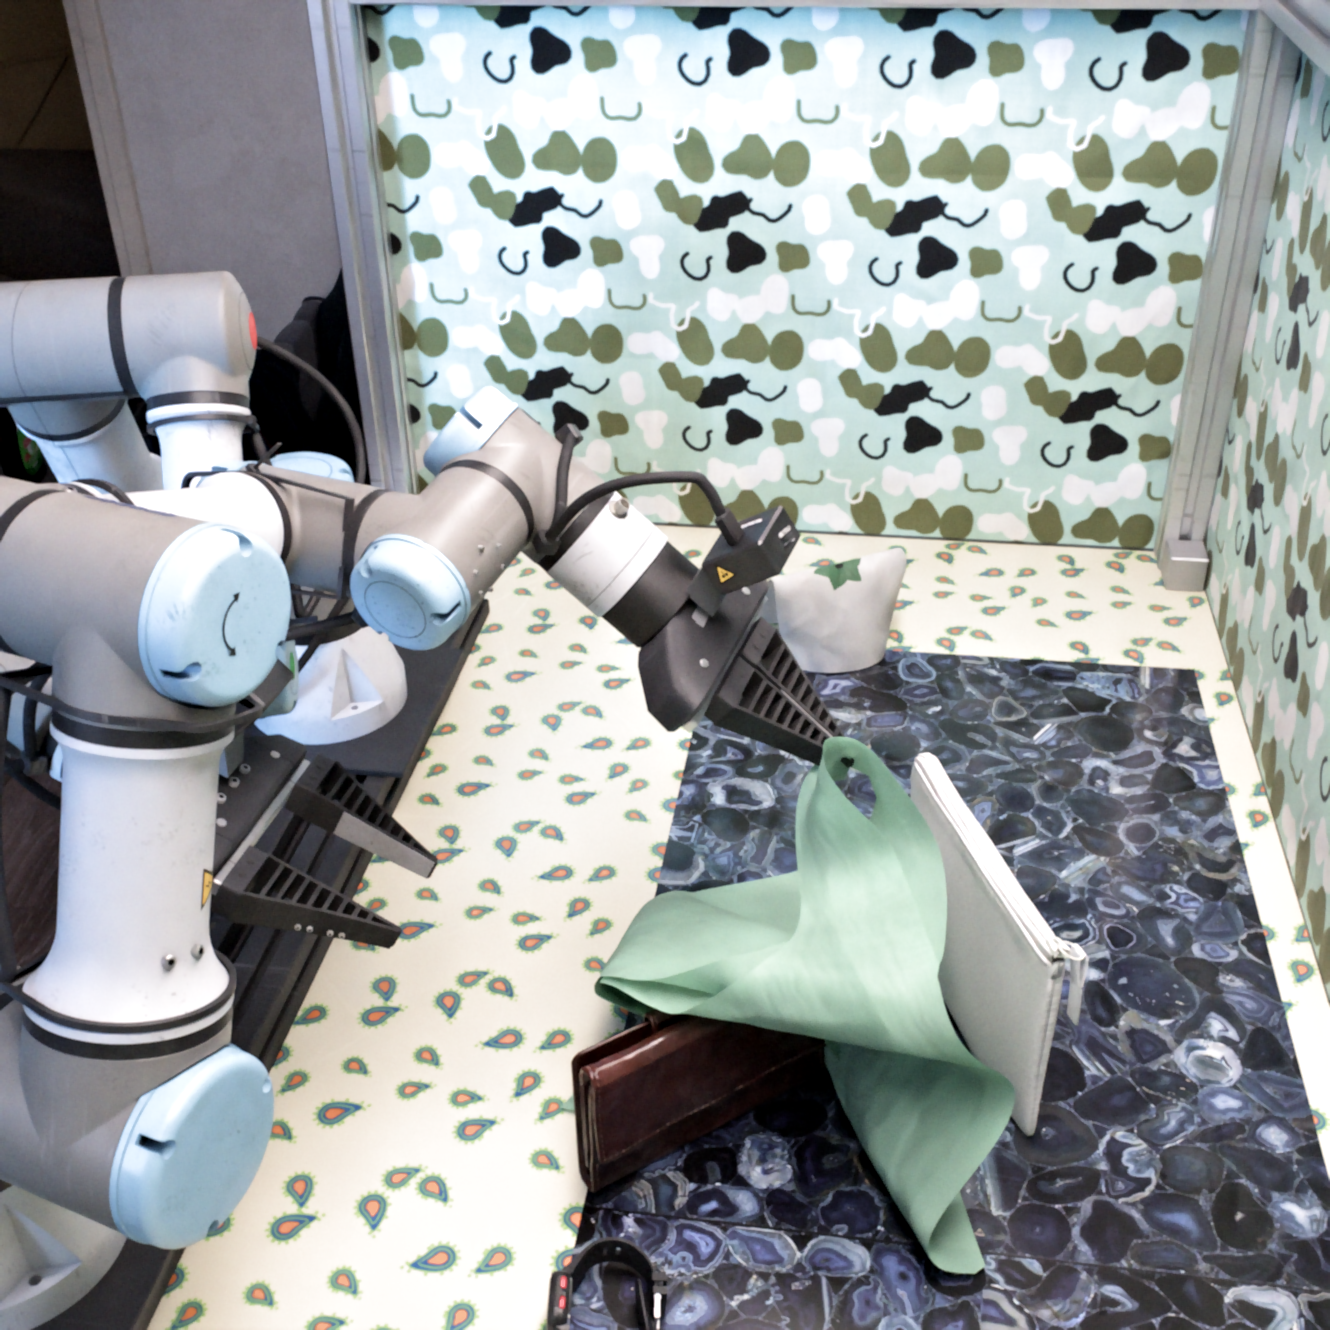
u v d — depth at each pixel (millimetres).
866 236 1415
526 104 1396
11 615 625
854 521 1575
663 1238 868
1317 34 1064
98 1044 641
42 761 839
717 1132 931
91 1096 647
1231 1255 852
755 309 1469
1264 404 1289
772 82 1354
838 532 1584
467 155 1430
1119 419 1473
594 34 1355
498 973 1052
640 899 1113
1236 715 1296
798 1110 944
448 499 816
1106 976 1037
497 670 1378
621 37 1353
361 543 811
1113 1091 952
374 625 815
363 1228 879
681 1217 880
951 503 1547
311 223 2721
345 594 826
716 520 838
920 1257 854
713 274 1456
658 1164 912
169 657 596
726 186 1409
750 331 1481
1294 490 1178
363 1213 887
